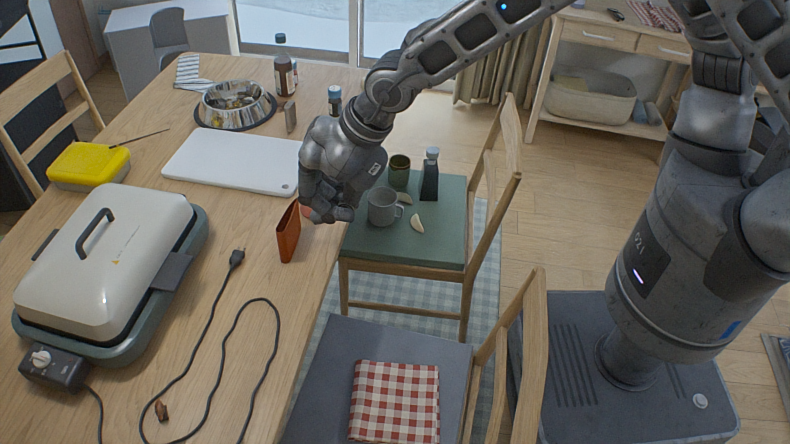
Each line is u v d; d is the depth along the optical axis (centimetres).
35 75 145.6
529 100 282.6
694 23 79.4
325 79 158.1
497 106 287.2
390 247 143.5
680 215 89.4
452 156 249.9
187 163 122.5
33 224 106.3
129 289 81.5
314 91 152.4
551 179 241.5
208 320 91.3
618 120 243.9
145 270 85.6
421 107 281.3
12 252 99.8
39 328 81.0
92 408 77.1
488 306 184.8
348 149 79.2
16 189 179.3
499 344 107.1
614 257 206.4
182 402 79.8
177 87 151.1
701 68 91.4
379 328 123.9
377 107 71.3
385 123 75.3
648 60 257.2
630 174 248.9
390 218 146.7
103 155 115.9
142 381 81.8
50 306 76.8
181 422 77.2
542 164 249.8
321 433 103.8
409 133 262.1
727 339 100.0
